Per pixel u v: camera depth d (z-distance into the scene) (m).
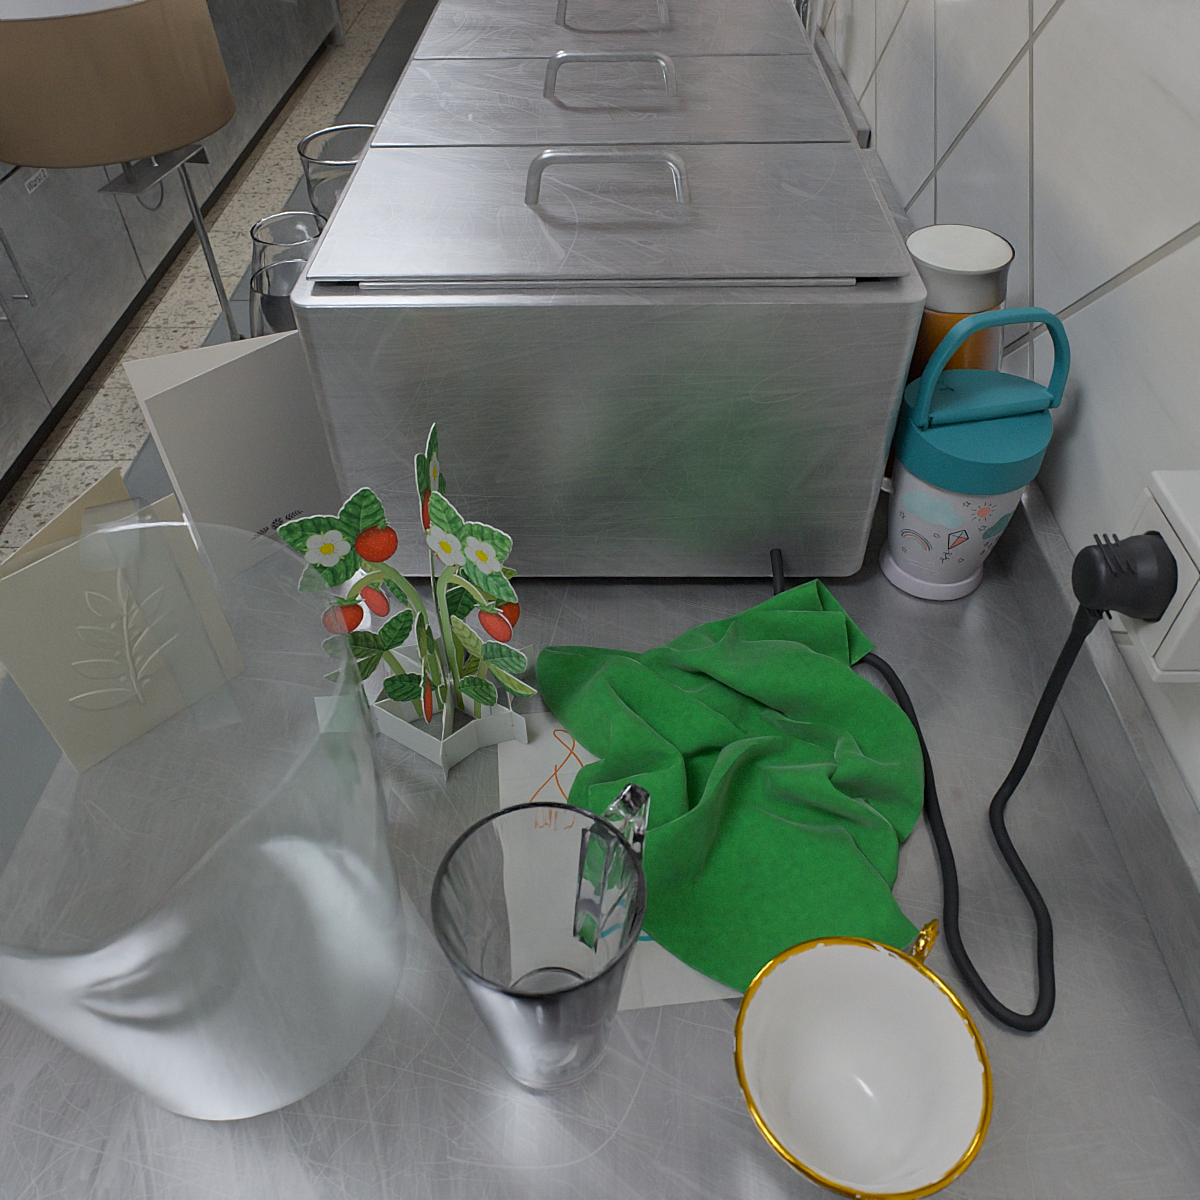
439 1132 0.412
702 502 0.585
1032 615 0.605
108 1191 0.398
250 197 3.270
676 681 0.574
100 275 2.392
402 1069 0.430
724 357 0.515
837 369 0.519
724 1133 0.410
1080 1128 0.409
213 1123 0.416
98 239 2.383
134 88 1.711
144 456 2.235
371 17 4.805
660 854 0.474
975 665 0.592
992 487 0.552
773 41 0.779
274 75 3.589
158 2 1.683
